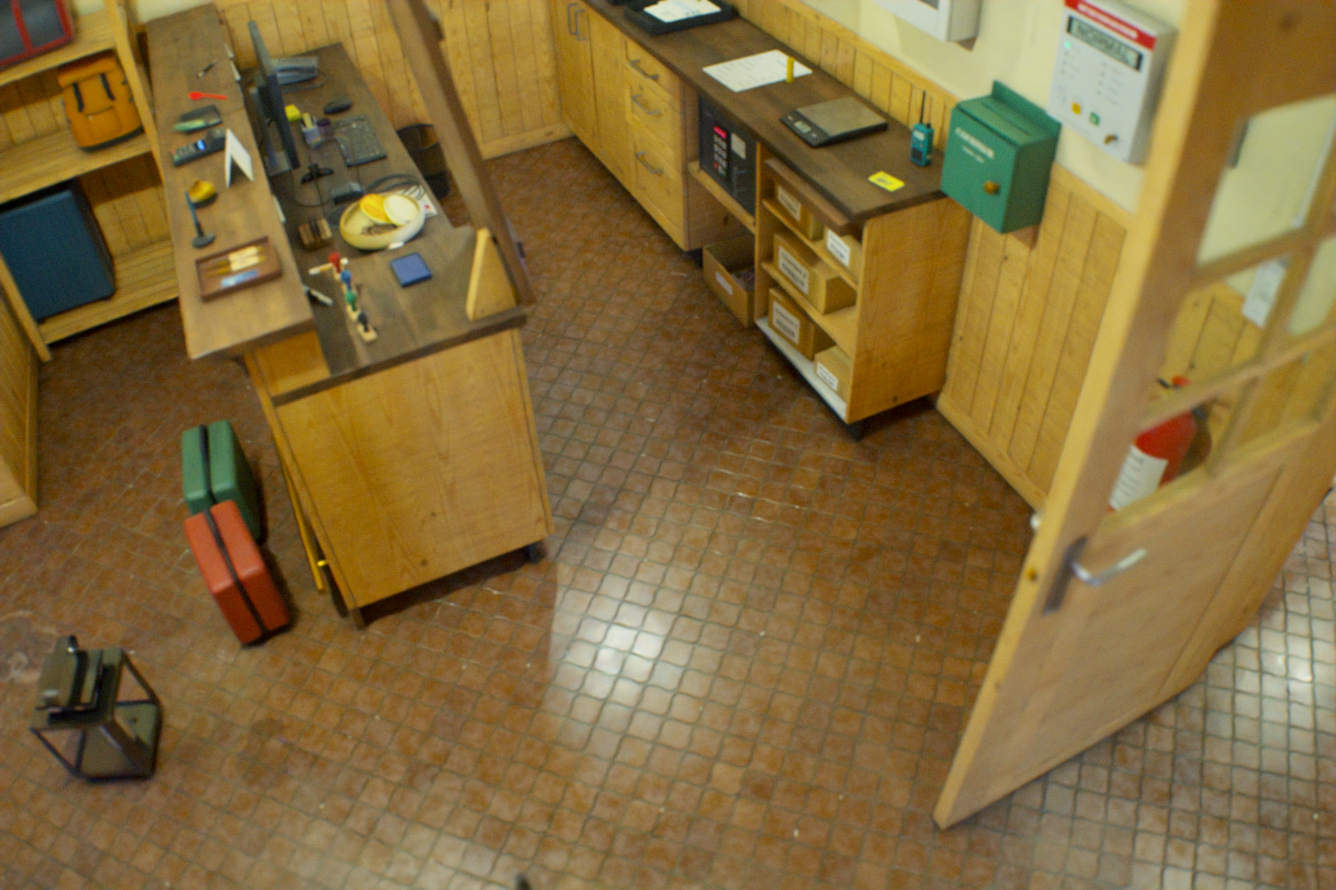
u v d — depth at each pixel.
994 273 2.912
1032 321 2.830
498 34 4.378
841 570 2.999
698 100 3.482
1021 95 2.527
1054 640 1.905
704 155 3.608
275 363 2.216
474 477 2.716
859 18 3.041
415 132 4.490
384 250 2.913
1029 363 2.910
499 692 2.749
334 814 2.497
